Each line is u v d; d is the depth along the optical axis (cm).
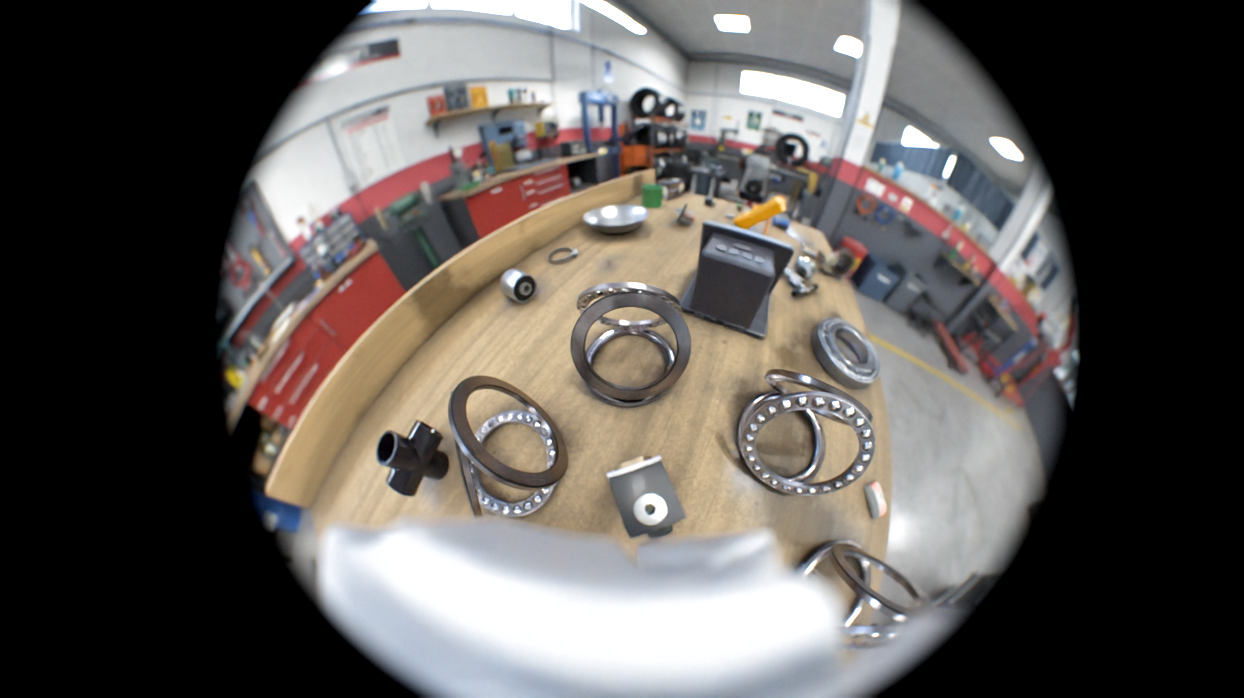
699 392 21.7
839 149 130.0
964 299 111.4
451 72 63.0
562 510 13.9
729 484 15.6
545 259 38.9
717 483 15.8
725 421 19.6
